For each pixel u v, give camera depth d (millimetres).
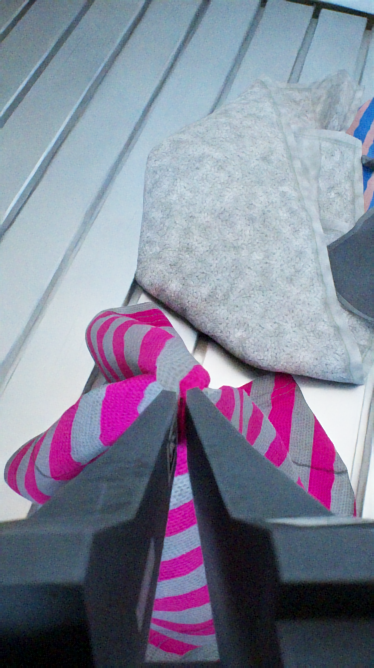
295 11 511
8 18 493
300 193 344
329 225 344
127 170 400
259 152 349
